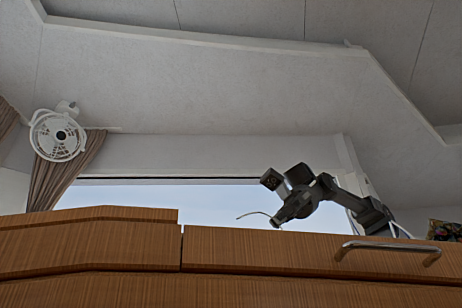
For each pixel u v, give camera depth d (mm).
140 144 1796
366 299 401
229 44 1505
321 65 1599
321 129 1868
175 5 1534
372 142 1951
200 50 1522
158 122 1788
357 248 403
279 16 1602
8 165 1619
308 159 1790
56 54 1512
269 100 1721
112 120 1768
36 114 1569
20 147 1694
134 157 1742
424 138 1947
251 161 1764
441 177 2182
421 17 1658
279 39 1676
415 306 407
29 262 383
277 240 427
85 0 1494
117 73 1584
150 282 372
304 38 1690
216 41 1503
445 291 425
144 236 402
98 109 1718
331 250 432
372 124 1859
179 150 1784
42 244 395
